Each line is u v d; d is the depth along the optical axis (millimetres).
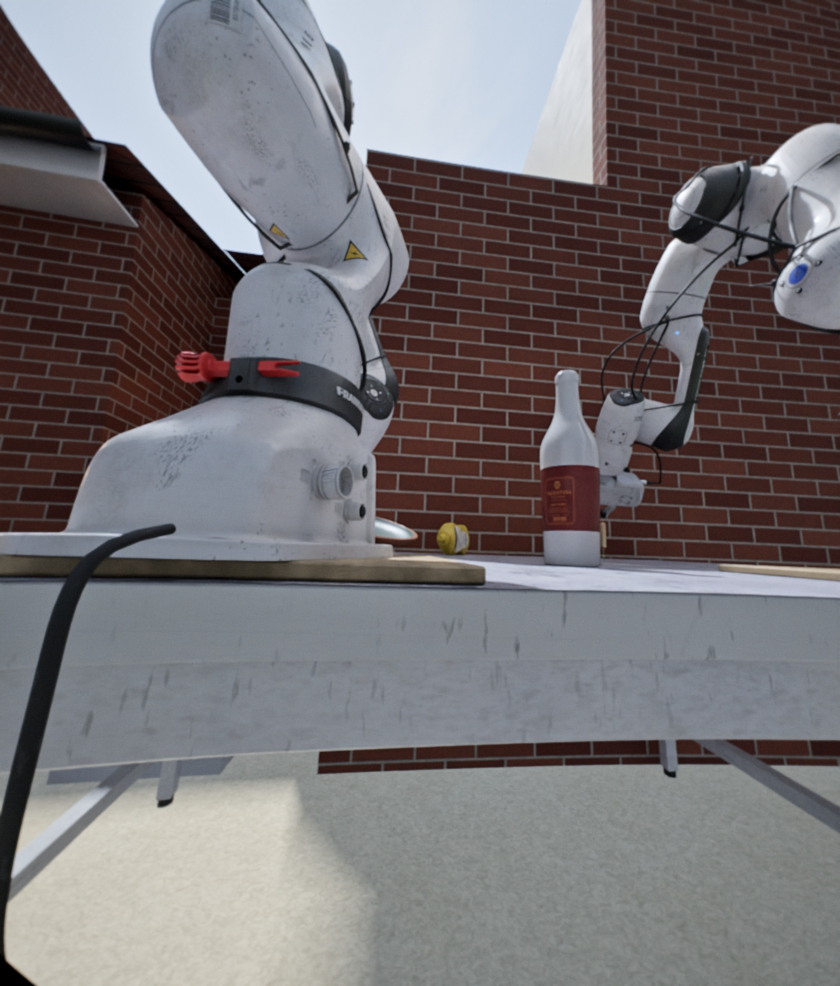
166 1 253
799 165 547
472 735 180
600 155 2028
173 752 162
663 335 790
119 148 1864
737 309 1909
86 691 161
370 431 525
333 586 174
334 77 385
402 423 1595
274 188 304
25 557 168
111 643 157
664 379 1791
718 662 204
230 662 171
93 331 1943
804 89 2199
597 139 2075
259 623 166
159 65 259
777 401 1848
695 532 1680
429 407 1621
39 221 2002
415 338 1666
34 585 157
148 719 163
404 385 1624
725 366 1845
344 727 173
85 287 1975
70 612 110
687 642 193
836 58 2269
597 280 1836
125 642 158
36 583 157
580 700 190
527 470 1630
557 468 527
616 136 1992
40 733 104
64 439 1842
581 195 1907
